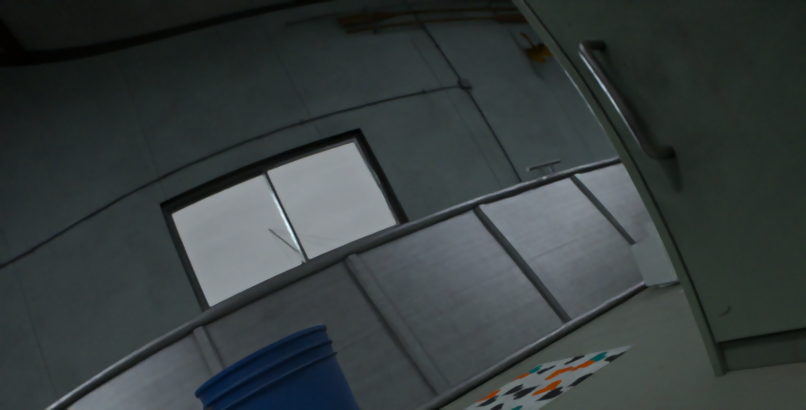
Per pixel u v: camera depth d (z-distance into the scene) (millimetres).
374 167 3501
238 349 1224
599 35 337
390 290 1366
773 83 245
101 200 2673
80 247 2625
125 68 2687
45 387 2528
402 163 3513
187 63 2872
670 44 289
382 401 1243
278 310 1284
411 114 3559
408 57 3574
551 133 4073
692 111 313
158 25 2734
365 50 3430
